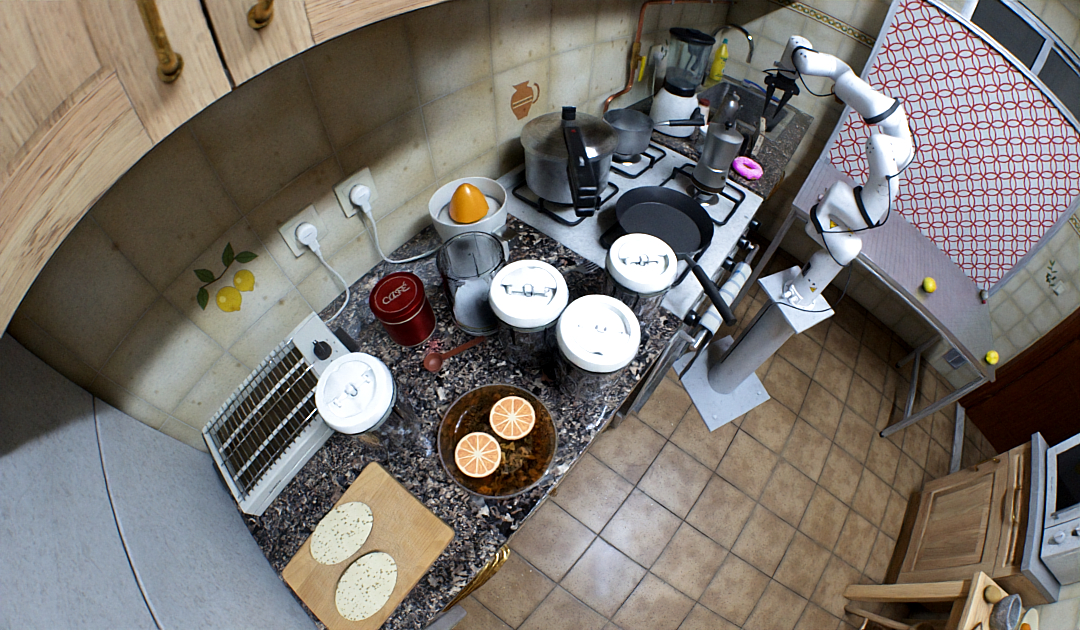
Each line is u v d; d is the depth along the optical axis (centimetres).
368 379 47.4
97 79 6.0
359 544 46.4
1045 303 90.9
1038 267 87.9
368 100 52.6
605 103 108.7
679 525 133.9
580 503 137.7
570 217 89.9
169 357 42.6
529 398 64.9
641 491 141.1
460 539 51.9
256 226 48.7
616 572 124.0
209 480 48.8
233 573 35.8
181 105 12.9
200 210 37.8
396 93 56.2
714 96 155.8
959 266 116.7
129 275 30.4
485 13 57.0
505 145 90.4
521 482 57.4
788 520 133.7
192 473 44.6
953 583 61.3
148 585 18.1
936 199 110.2
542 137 74.5
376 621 41.9
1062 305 80.6
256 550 46.6
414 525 50.8
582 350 50.6
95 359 27.8
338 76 44.8
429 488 55.7
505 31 64.1
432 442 59.7
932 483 118.3
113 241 25.7
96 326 26.8
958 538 81.9
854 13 92.8
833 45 112.1
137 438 33.9
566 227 87.9
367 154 60.1
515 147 94.0
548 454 60.0
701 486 142.3
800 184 179.6
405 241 83.2
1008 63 45.2
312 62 39.3
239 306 53.2
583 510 136.3
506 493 56.3
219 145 35.0
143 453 33.5
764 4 118.3
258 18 13.0
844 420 158.3
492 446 56.5
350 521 48.1
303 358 60.7
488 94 74.1
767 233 218.5
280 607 39.2
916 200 119.0
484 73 68.8
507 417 59.1
